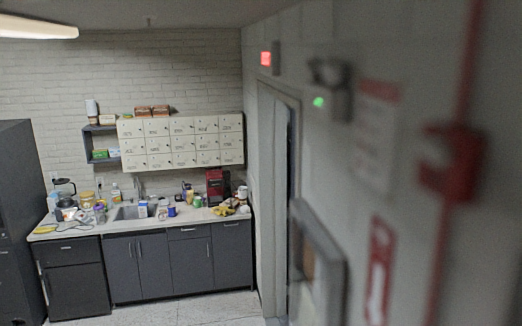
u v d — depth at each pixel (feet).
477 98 1.915
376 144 3.046
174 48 10.966
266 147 9.086
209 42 11.086
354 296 3.785
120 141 10.673
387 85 2.800
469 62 1.872
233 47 11.266
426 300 2.504
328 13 3.909
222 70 11.410
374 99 3.023
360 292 3.614
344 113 3.493
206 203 11.629
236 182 12.561
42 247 9.836
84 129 10.469
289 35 5.568
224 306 11.186
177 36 10.870
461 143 1.834
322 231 4.432
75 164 11.435
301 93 5.160
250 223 10.984
